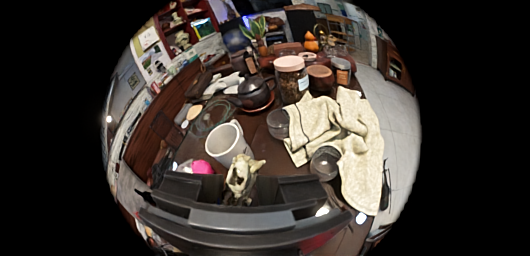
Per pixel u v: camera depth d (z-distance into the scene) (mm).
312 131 289
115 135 420
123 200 246
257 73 655
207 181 69
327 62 423
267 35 1497
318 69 390
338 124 263
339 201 211
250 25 914
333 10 2377
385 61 781
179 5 484
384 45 549
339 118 245
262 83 391
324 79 357
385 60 767
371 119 254
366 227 127
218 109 546
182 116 856
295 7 876
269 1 1017
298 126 307
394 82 931
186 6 706
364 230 125
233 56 581
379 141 219
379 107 857
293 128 293
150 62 670
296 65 297
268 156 340
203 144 442
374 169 198
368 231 115
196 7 891
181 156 443
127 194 311
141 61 545
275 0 975
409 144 441
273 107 448
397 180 403
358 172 207
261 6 1144
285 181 64
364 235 113
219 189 110
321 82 366
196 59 1042
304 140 275
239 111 489
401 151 498
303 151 300
